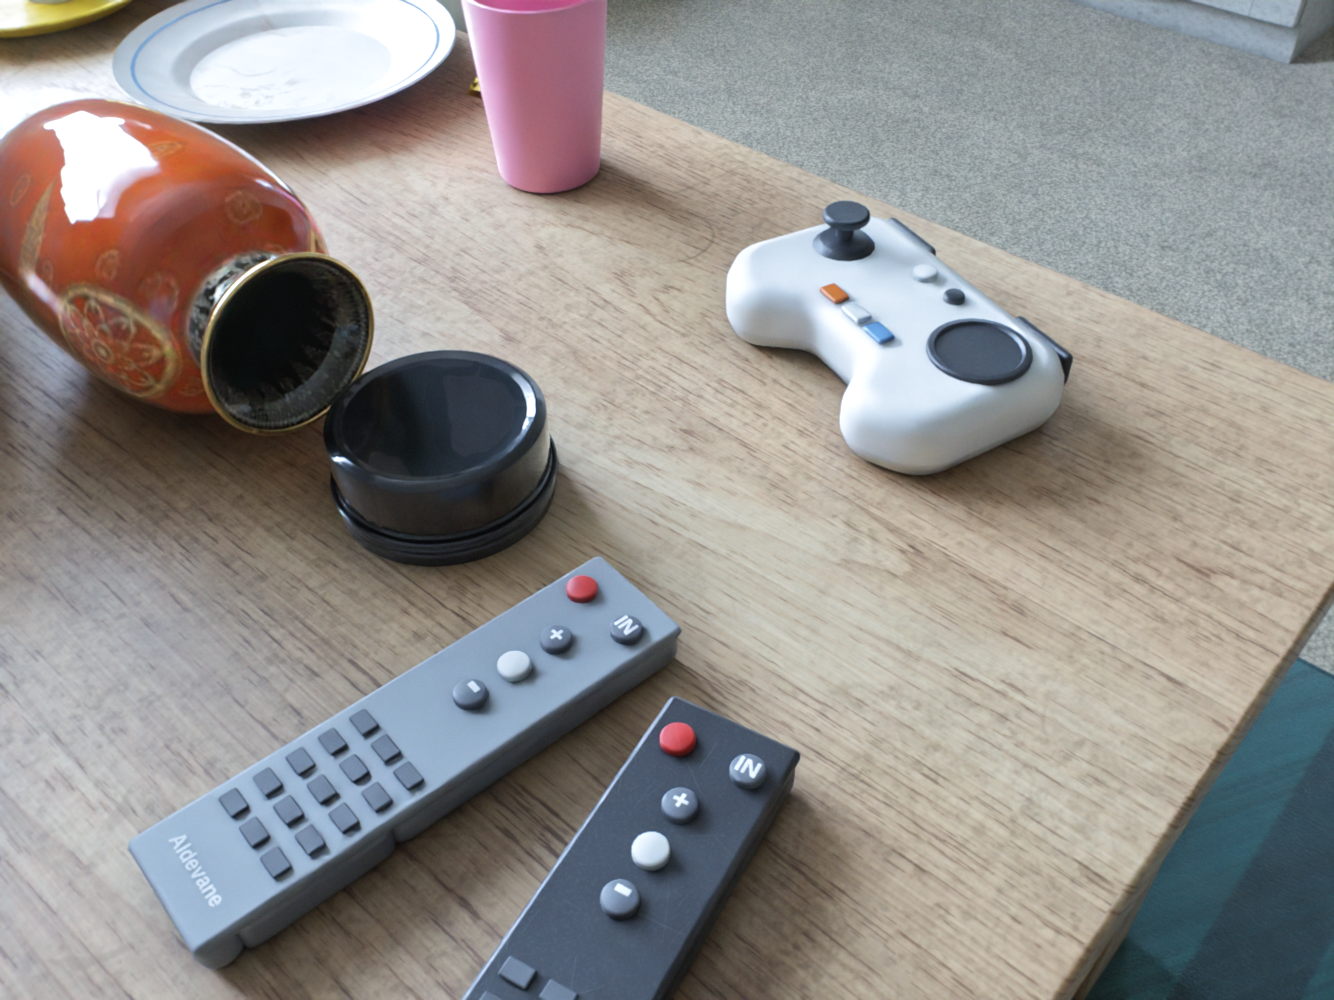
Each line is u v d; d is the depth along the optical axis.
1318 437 0.509
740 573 0.459
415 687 0.401
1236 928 0.812
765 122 1.626
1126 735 0.405
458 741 0.386
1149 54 1.754
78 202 0.461
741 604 0.448
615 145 0.693
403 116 0.721
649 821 0.364
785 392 0.535
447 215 0.642
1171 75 1.706
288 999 0.346
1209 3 1.714
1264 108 1.634
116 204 0.455
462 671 0.405
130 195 0.456
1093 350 0.553
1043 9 1.869
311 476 0.501
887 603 0.448
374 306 0.585
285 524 0.481
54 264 0.464
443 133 0.706
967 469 0.498
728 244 0.619
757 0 1.908
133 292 0.453
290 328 0.546
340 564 0.465
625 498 0.489
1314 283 1.346
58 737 0.411
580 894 0.348
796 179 0.664
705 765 0.378
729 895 0.359
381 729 0.389
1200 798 0.404
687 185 0.661
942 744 0.404
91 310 0.458
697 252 0.614
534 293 0.591
